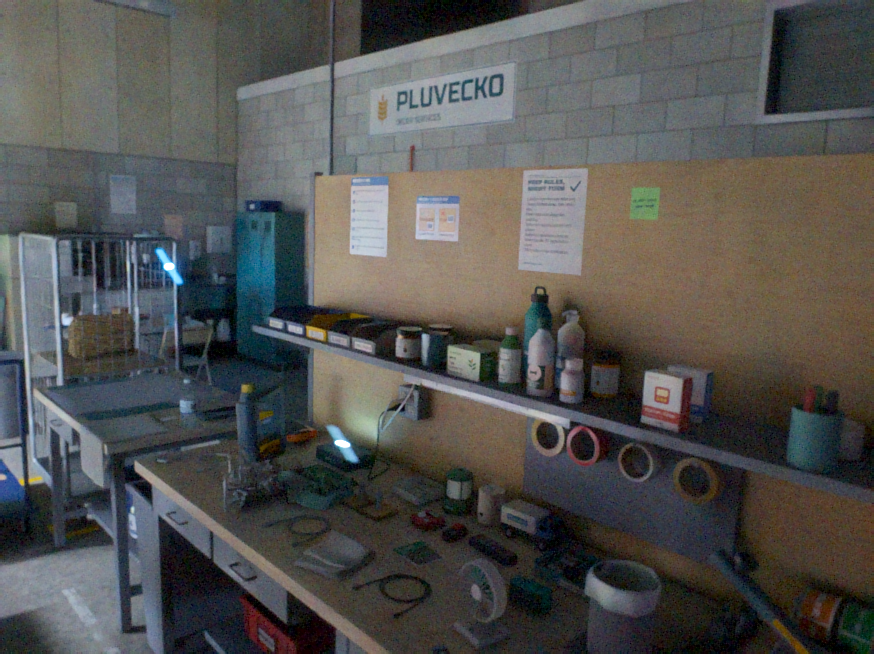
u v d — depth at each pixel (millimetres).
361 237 2482
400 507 2072
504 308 2008
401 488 2196
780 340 1445
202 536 2075
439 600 1564
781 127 3996
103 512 3541
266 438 2410
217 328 8601
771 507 1487
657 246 1636
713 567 1579
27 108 7130
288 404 6511
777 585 1490
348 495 2104
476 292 2085
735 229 1496
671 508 1646
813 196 1375
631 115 4702
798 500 1444
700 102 4339
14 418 5215
